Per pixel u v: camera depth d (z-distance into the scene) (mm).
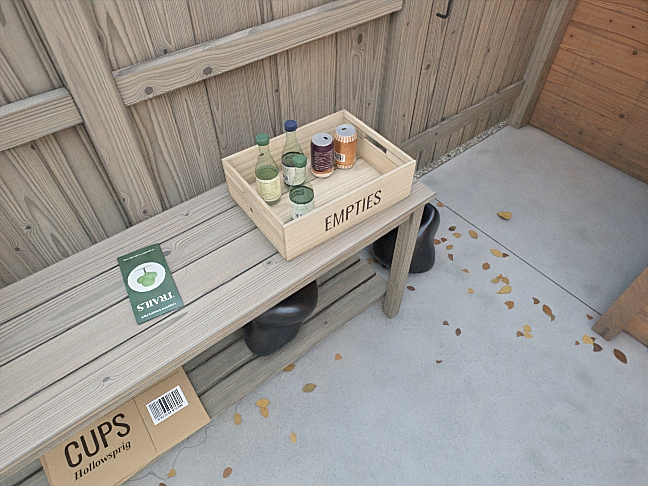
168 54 991
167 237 1091
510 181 2171
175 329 918
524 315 1658
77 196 1072
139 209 1146
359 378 1493
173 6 951
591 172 2217
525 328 1620
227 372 1383
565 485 1276
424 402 1438
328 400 1443
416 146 1957
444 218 2000
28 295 975
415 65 1641
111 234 1202
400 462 1317
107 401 817
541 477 1290
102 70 886
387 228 1135
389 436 1367
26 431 781
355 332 1610
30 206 1006
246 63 1101
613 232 1942
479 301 1700
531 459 1323
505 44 1965
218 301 964
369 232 1101
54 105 877
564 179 2181
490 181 2171
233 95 1178
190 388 1332
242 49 1070
